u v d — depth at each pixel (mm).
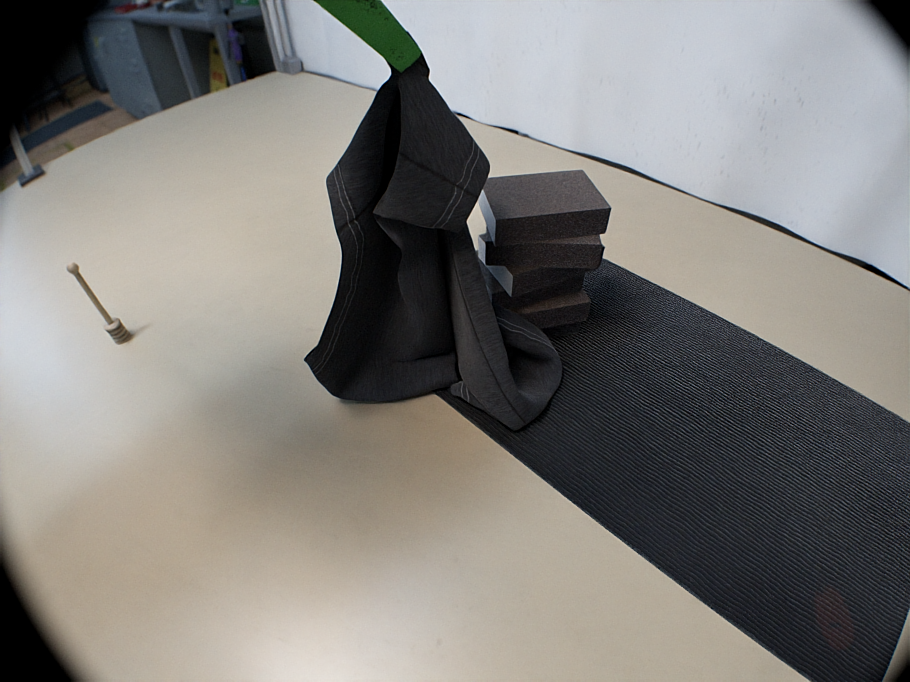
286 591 321
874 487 371
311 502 368
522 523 359
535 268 406
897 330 509
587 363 468
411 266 359
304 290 545
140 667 277
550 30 695
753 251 608
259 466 389
